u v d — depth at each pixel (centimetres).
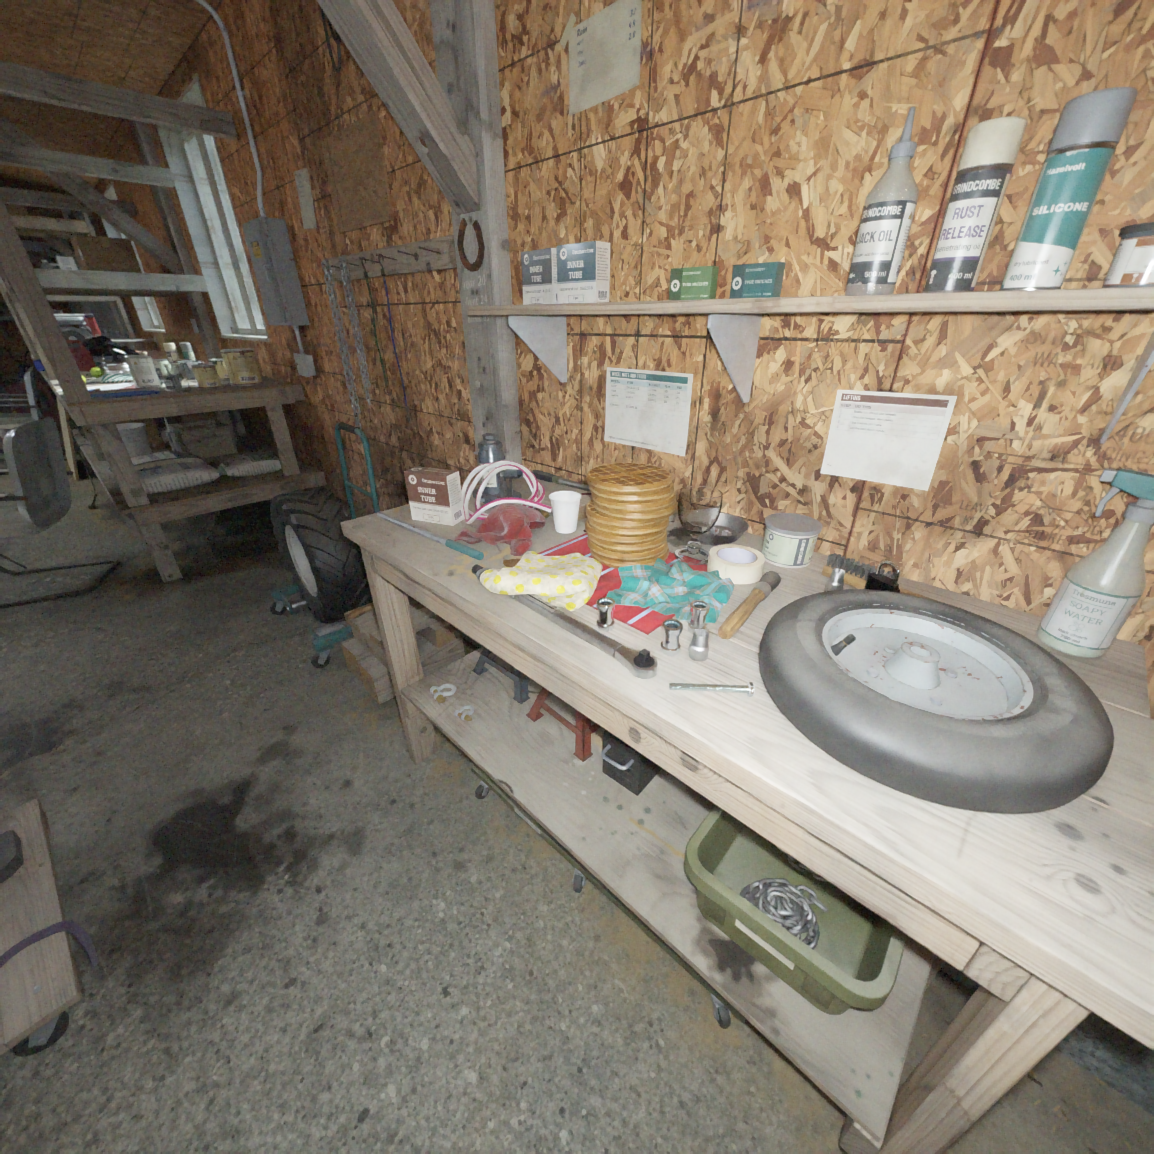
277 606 249.1
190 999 110.0
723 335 95.4
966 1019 58.2
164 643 230.7
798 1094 96.2
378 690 190.8
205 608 258.5
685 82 98.8
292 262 246.1
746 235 100.7
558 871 135.1
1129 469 68.6
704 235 106.4
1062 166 59.5
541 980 112.9
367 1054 101.7
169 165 326.8
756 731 63.1
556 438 159.9
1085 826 51.2
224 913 125.9
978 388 83.9
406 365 207.9
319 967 115.3
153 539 273.6
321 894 130.0
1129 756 59.3
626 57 104.6
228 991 111.3
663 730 66.2
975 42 71.2
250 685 204.1
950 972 113.0
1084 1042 97.6
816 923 90.9
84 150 396.3
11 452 236.3
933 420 89.4
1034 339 77.3
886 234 72.9
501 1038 103.9
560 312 110.6
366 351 227.7
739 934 87.2
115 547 327.9
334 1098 96.0
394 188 173.3
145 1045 103.1
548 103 121.2
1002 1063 50.8
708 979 85.5
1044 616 79.9
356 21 109.2
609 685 71.2
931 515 95.0
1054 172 60.2
